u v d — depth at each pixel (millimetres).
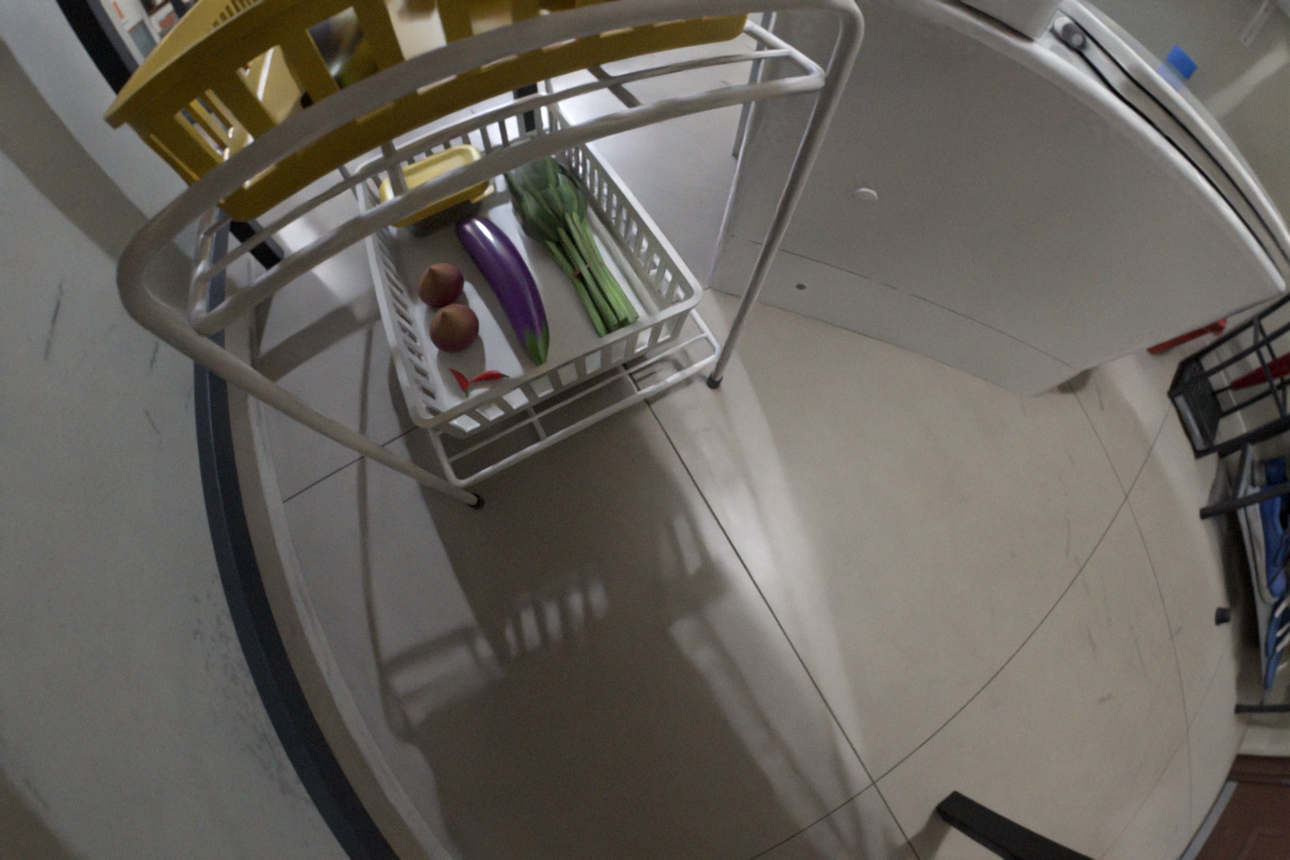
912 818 331
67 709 69
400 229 470
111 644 130
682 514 450
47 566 100
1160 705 340
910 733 371
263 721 234
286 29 70
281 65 163
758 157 328
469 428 393
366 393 479
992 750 355
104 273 212
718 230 573
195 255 117
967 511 458
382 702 365
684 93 688
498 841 320
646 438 475
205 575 261
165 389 288
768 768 362
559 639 403
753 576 431
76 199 163
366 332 506
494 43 89
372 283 531
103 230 209
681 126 651
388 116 120
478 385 407
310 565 408
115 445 202
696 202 590
